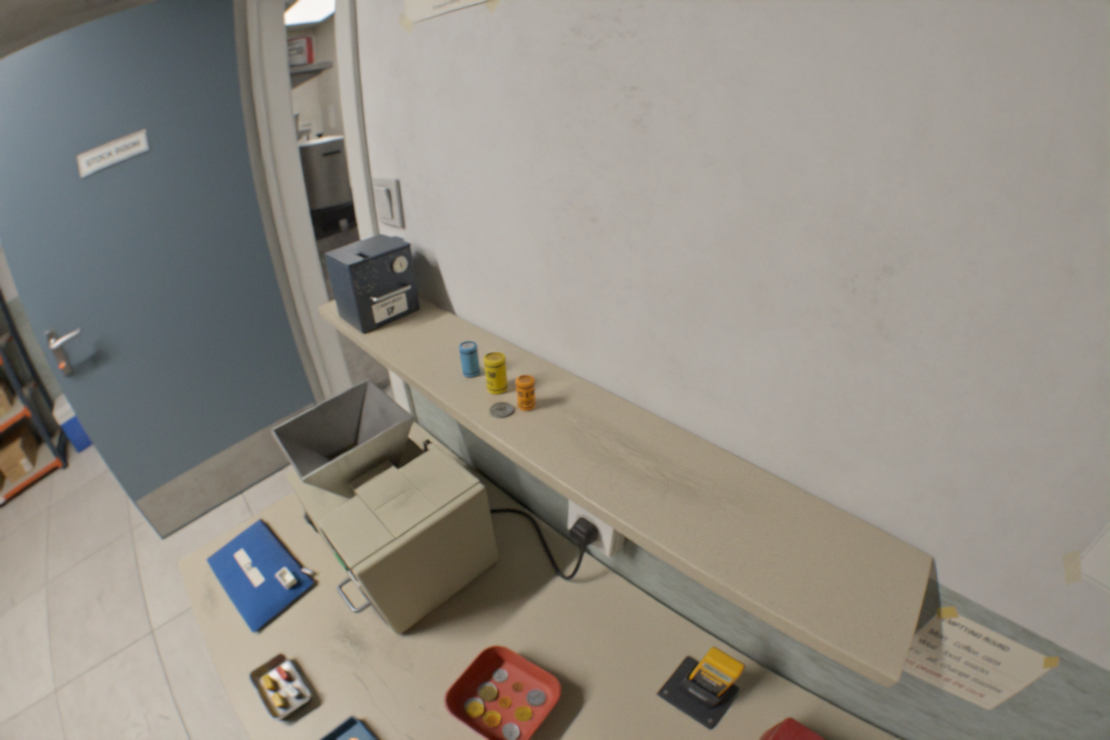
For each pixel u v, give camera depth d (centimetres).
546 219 50.7
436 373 58.2
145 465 136.6
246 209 138.6
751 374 41.0
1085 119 11.3
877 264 28.3
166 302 127.0
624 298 48.1
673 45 31.0
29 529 132.4
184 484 153.2
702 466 43.9
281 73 127.2
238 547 70.1
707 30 28.4
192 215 123.2
